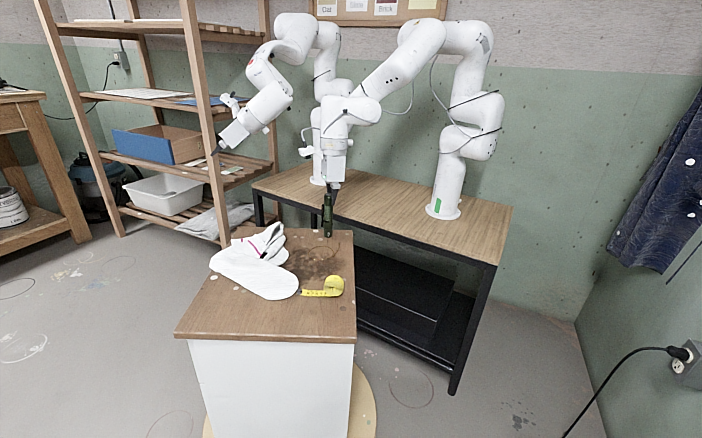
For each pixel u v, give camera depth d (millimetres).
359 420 1033
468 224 1060
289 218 2014
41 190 2182
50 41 1514
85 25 1430
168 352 1285
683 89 1037
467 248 924
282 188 1277
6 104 1518
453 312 1349
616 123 1144
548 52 1141
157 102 1457
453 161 1011
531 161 1309
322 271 777
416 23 796
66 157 2273
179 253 1909
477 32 788
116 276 1695
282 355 637
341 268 792
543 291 1517
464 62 869
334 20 1393
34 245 1923
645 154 1146
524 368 1285
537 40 1140
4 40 1861
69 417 1046
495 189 1415
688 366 734
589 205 1287
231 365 652
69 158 2291
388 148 1545
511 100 1249
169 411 1076
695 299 829
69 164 2299
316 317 641
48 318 1418
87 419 1043
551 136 1244
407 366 1271
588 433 1067
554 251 1420
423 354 1169
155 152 1696
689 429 754
